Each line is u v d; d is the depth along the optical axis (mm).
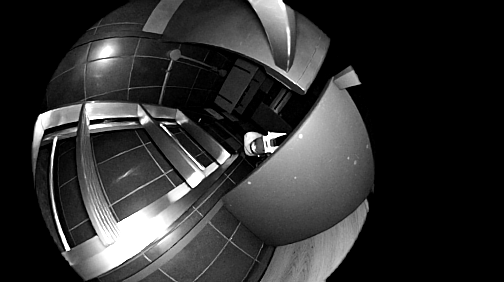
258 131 1388
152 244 246
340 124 87
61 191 124
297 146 188
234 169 651
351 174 74
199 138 494
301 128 169
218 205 401
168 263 218
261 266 252
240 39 153
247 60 742
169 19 183
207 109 1110
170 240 281
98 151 343
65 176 171
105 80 278
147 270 151
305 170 188
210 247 309
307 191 193
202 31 185
